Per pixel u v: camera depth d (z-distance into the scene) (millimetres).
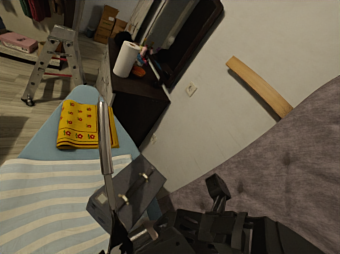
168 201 641
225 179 469
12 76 1101
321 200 266
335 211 254
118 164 383
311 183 280
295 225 288
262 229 121
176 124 980
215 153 705
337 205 251
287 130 351
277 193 334
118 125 489
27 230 181
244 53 597
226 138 661
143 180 252
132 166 266
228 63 625
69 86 1517
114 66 865
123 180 233
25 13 1082
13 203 188
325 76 344
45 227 191
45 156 268
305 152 303
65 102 394
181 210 175
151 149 1234
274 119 483
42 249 177
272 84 492
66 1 1065
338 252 246
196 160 805
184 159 887
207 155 745
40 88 1217
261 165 391
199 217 192
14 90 1024
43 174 240
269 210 339
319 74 355
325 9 356
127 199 204
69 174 280
